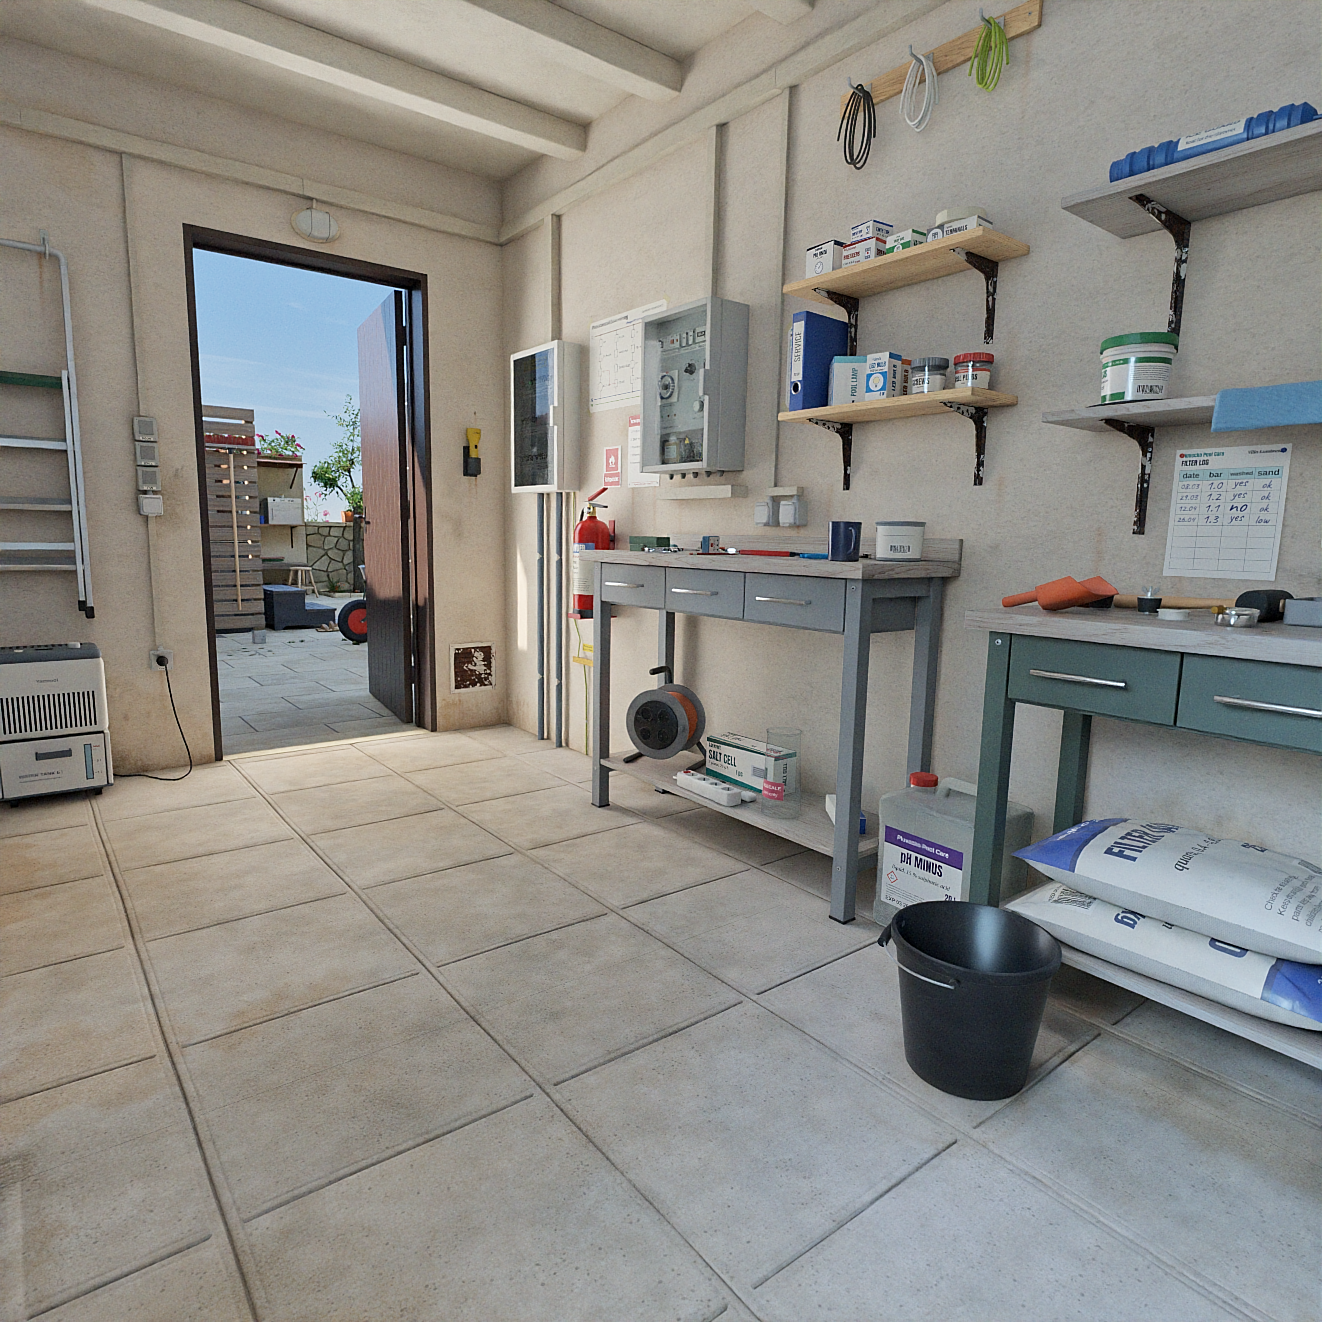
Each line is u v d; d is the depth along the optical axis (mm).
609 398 3327
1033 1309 1057
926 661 2179
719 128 2723
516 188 3773
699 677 3022
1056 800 1932
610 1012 1695
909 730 2237
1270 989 1363
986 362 2012
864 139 2296
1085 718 1877
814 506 2536
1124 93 1775
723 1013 1700
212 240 3240
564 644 3743
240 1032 1607
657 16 2607
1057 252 1910
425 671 4003
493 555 4087
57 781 2888
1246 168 1446
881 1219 1192
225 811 2849
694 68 2804
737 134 2671
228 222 3228
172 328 3161
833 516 2481
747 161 2646
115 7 2445
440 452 3858
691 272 2892
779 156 2540
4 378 2816
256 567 6854
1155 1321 1043
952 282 2121
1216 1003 1440
